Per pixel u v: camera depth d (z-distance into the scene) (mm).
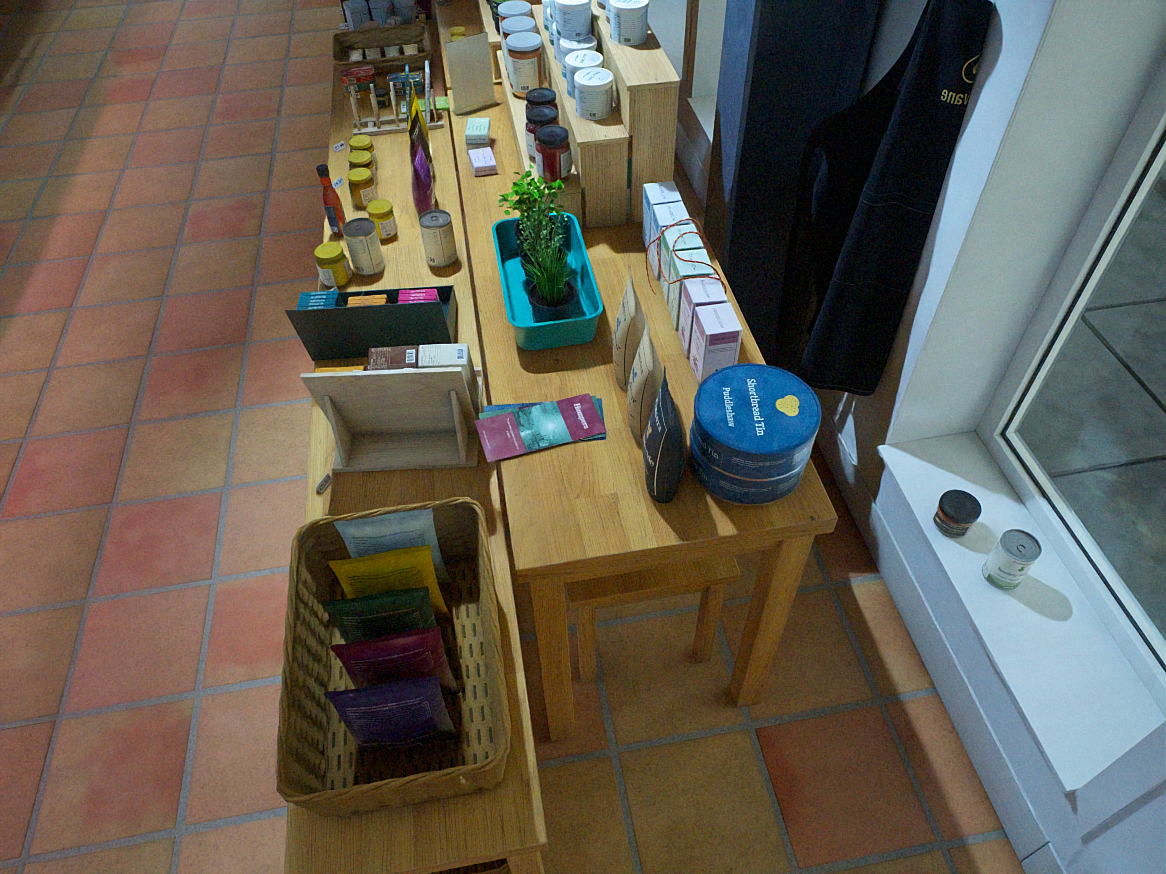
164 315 2787
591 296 1585
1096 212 1477
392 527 1212
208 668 1931
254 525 2200
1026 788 1573
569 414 1437
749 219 2053
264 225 3130
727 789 1724
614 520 1292
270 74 3967
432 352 1477
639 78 1598
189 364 2624
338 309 1592
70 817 1716
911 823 1672
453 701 1231
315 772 1136
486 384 2535
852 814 1686
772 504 1305
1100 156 1416
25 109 3785
